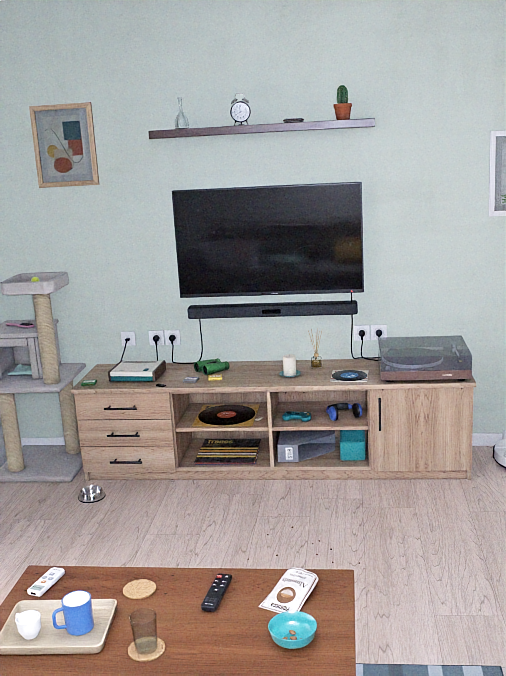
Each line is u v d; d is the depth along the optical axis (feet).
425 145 12.902
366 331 13.818
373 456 12.847
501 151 12.762
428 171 13.008
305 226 13.215
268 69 12.850
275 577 7.894
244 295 13.649
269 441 13.045
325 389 12.587
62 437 15.030
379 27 12.494
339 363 13.672
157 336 14.213
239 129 12.518
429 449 12.710
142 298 14.131
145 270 13.986
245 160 13.283
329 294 13.743
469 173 12.945
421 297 13.582
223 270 13.569
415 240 13.333
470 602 9.623
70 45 13.084
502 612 9.389
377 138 12.956
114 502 12.780
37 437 15.100
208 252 13.513
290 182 13.301
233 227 13.351
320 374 13.140
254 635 7.007
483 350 13.712
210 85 13.016
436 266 13.412
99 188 13.681
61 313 14.375
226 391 12.890
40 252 14.107
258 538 11.422
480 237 13.202
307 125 12.388
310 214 13.152
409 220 13.255
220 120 13.151
